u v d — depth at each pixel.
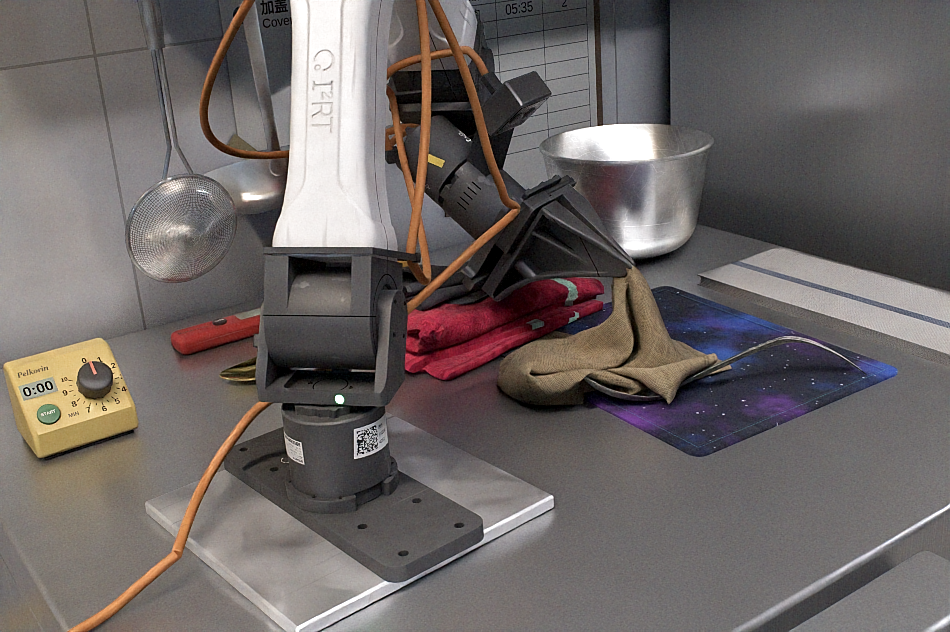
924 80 1.037
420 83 0.892
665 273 1.080
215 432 0.818
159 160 1.018
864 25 1.075
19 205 0.957
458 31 0.847
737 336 0.915
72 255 0.995
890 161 1.091
